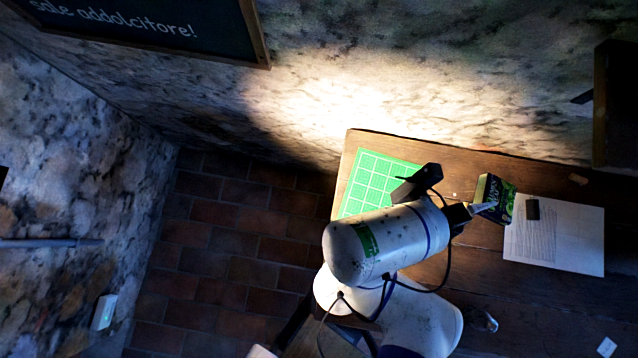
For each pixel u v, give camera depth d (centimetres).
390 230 46.6
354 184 101.4
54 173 107.1
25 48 91.2
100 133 126.2
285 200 186.3
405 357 48.8
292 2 54.8
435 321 53.0
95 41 75.2
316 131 118.0
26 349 108.4
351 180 101.7
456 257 97.5
